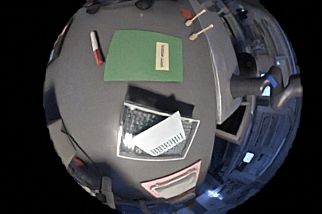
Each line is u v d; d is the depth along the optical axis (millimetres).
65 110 84
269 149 739
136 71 181
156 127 172
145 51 185
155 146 179
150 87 211
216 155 2058
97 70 142
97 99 148
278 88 152
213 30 378
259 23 564
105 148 152
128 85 185
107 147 155
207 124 319
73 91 105
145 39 181
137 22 170
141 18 172
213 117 334
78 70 109
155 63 200
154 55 197
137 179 190
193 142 292
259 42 695
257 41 727
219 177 1144
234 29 985
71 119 97
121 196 125
